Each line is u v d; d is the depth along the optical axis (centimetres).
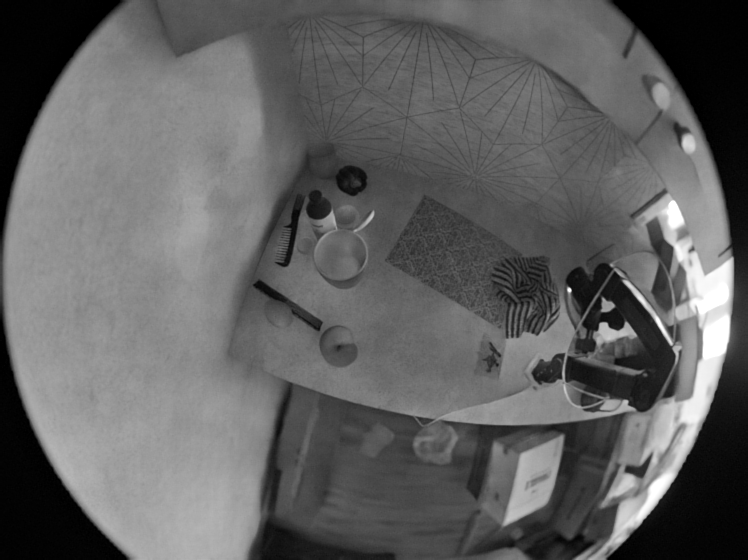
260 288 54.7
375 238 59.9
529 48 8.1
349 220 59.5
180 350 32.2
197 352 37.6
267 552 55.1
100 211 12.4
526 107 32.8
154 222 22.3
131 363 19.9
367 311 53.8
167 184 22.6
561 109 27.9
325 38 30.4
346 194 64.3
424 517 96.6
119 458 11.2
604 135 25.2
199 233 33.0
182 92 17.1
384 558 71.5
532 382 46.3
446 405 46.8
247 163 40.0
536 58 8.6
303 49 33.4
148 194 19.7
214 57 18.0
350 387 48.2
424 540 86.9
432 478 109.0
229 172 35.7
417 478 109.4
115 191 13.9
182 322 32.4
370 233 60.3
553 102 27.7
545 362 44.4
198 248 33.7
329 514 97.7
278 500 81.2
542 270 52.5
